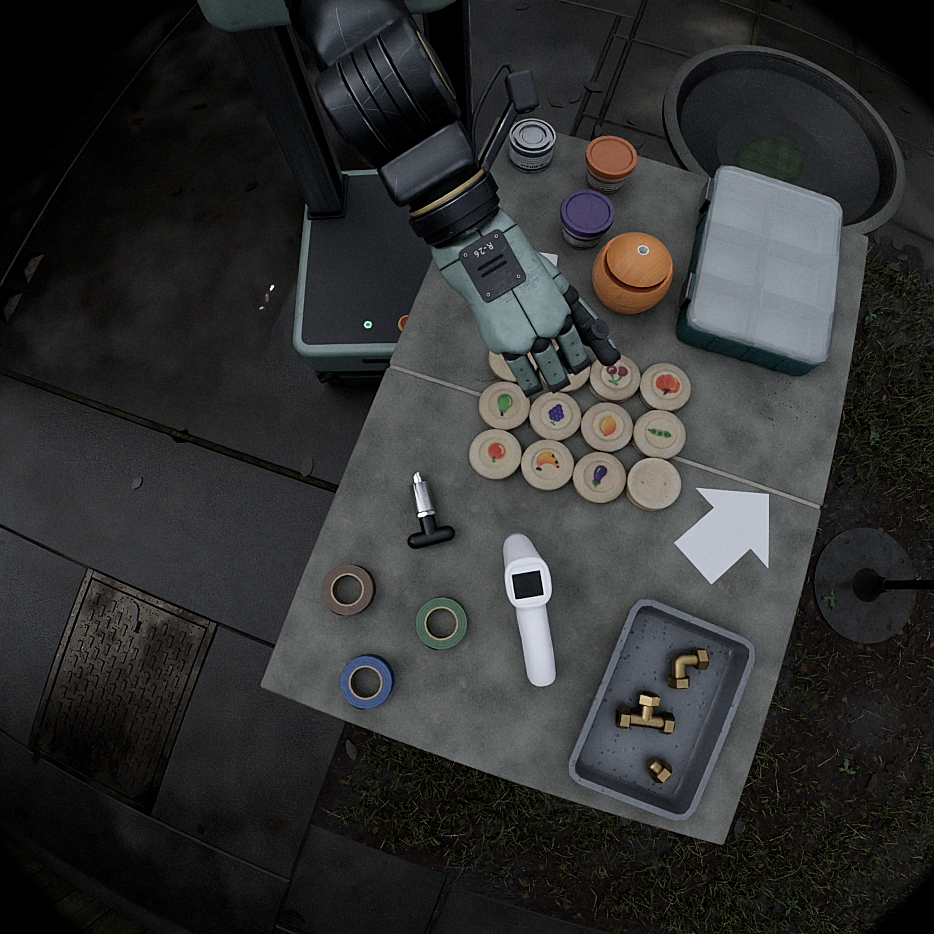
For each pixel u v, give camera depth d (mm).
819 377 680
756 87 930
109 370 1556
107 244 1636
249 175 1667
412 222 348
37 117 1769
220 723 1374
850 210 871
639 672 618
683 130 894
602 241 718
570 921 1277
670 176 736
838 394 676
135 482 1490
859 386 1509
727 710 584
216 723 1375
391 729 614
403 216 1330
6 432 1530
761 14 1792
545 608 579
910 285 1548
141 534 1467
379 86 281
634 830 1301
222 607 1429
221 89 1743
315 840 1320
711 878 1285
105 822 1327
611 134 1671
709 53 886
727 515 650
